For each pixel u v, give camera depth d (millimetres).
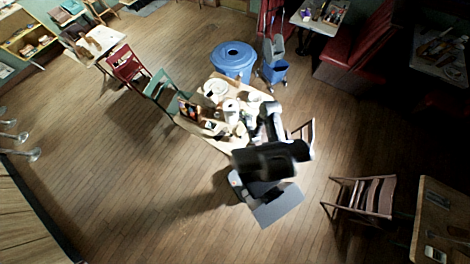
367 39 1613
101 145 1971
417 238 845
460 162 1713
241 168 301
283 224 1547
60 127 2115
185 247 1486
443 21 1601
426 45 1407
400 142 1851
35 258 1178
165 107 2175
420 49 1465
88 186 1753
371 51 1545
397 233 1452
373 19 1758
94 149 1950
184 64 2512
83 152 1938
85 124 2117
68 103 2296
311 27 1699
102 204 1667
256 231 1530
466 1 1422
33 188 1754
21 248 1172
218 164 1826
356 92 2096
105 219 1601
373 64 1816
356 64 1759
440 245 822
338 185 1677
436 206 910
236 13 3105
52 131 2092
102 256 1457
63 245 1429
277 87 2251
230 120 1123
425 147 1811
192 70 2446
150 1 3503
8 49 2250
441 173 1671
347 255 1403
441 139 1846
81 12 2667
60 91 2415
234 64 1480
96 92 2359
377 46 1476
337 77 2075
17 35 2196
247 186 551
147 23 3100
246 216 1592
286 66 1960
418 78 2041
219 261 1430
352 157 1799
